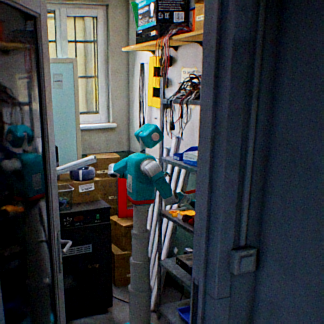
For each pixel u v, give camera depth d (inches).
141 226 99.18
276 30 46.39
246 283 55.66
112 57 157.33
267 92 48.28
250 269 52.97
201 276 55.79
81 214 118.54
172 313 121.91
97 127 160.13
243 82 46.50
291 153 47.22
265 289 54.43
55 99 130.20
